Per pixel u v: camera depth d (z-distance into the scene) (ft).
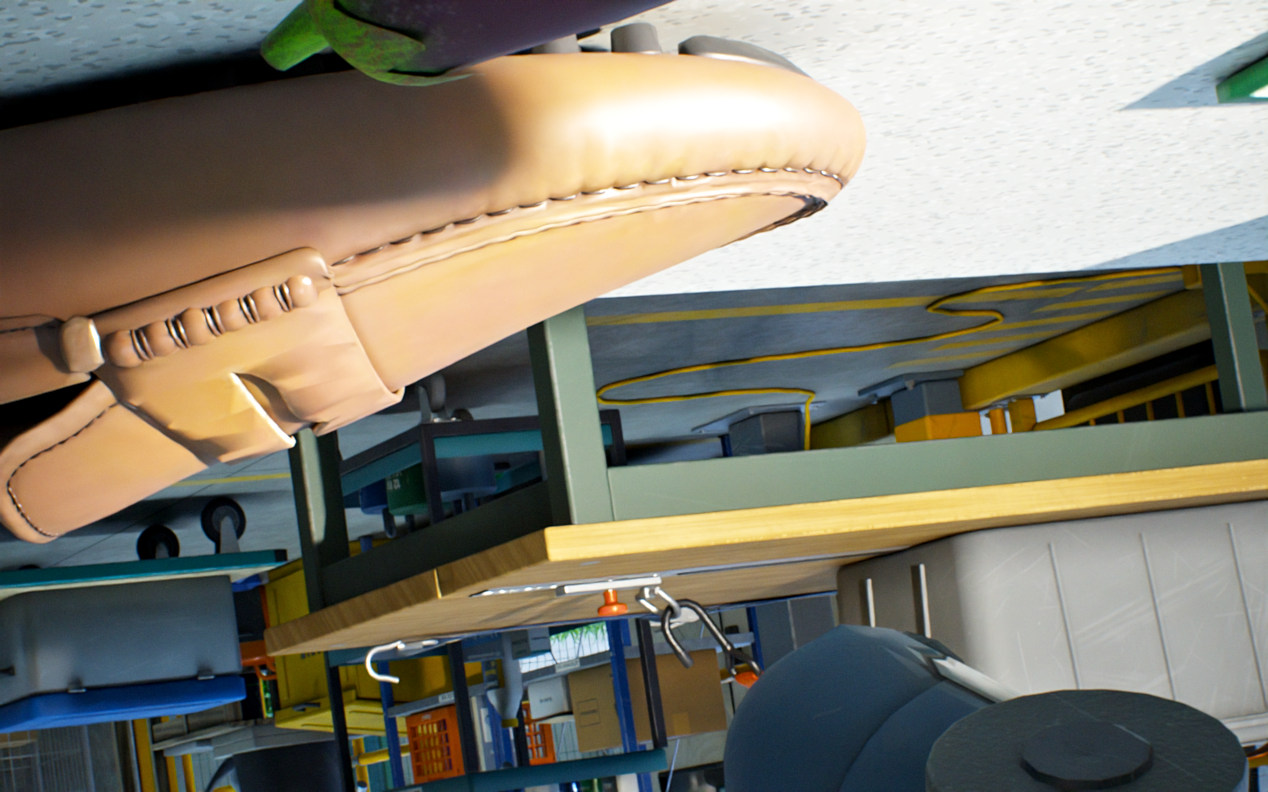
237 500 27.803
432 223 1.891
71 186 1.892
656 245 1.996
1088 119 2.486
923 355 24.948
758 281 3.017
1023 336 24.689
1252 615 9.878
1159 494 9.482
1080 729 0.599
